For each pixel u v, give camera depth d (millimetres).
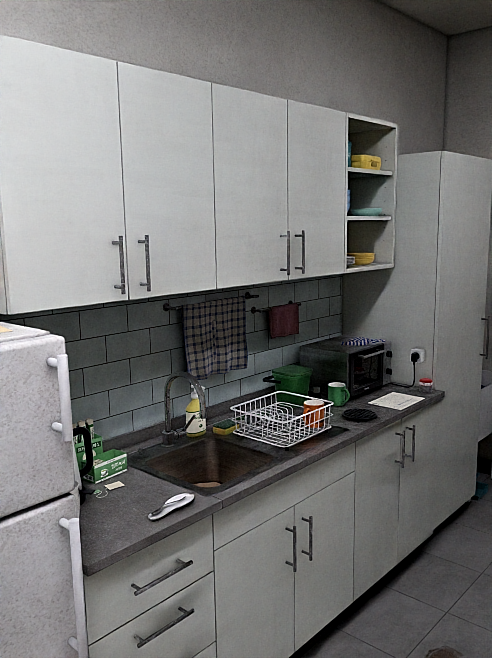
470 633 2518
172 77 1863
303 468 2161
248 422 2542
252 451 2231
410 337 3037
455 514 3523
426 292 2946
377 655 2399
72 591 1416
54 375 1321
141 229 1837
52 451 1337
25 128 1534
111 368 2193
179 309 2407
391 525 2727
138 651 1662
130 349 2247
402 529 2816
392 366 3128
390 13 3337
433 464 2999
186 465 2277
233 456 2298
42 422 1311
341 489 2371
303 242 2375
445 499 3233
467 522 3447
